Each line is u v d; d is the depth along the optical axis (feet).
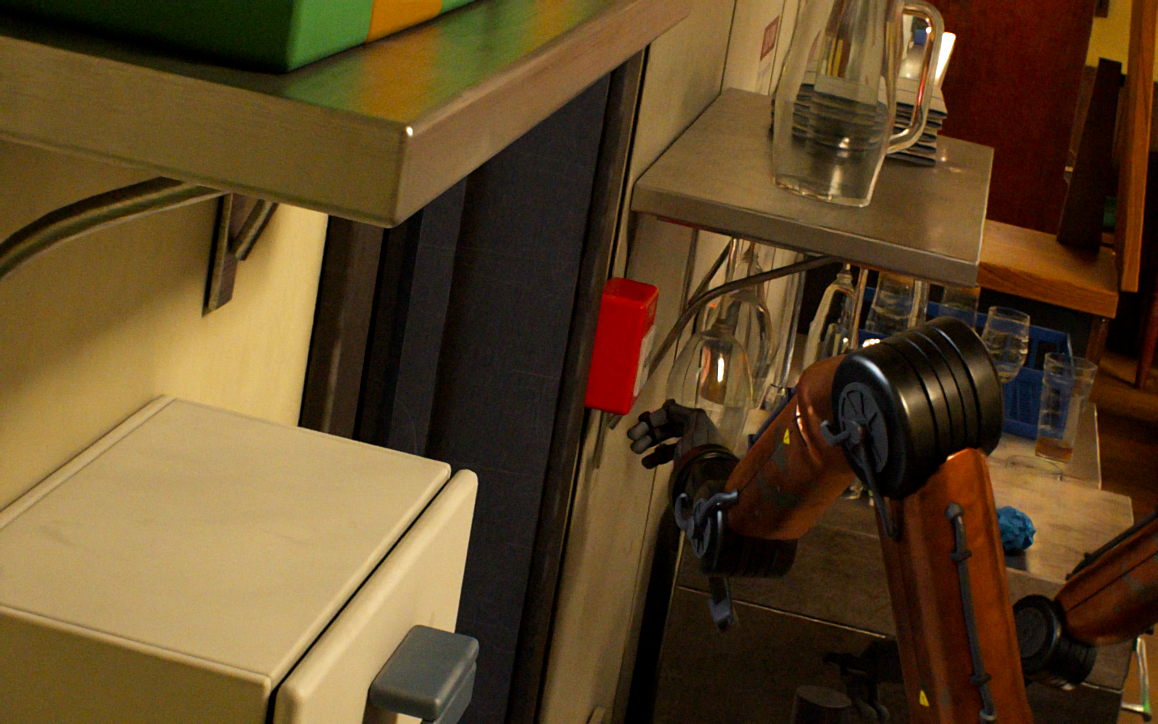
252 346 4.154
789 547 7.548
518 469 7.695
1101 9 36.651
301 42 2.286
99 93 2.206
